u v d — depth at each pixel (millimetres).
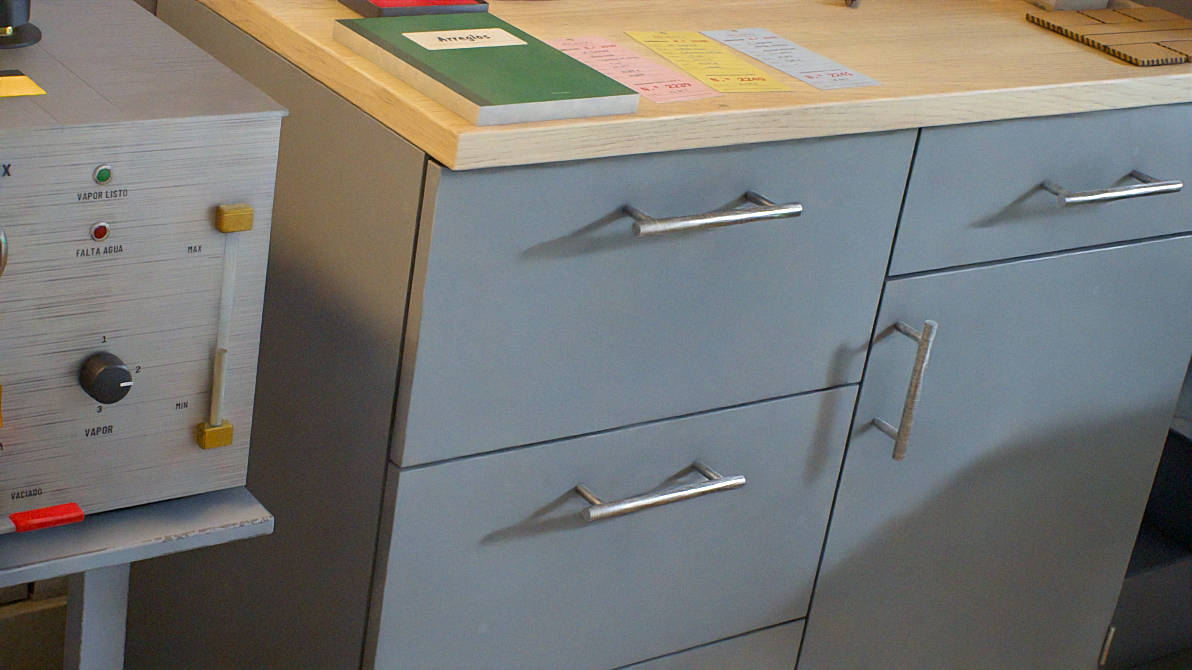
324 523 1717
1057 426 2108
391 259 1576
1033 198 1928
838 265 1808
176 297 1407
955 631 2157
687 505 1825
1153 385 2180
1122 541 2275
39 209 1319
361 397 1640
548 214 1587
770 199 1723
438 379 1592
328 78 1620
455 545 1678
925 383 1951
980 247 1913
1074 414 2117
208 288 1419
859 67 1801
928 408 1970
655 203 1648
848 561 1997
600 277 1647
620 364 1702
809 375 1847
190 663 1975
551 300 1627
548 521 1730
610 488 1757
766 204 1685
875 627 2070
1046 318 2019
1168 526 2994
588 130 1548
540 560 1744
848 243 1803
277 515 1786
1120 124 1958
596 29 1786
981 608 2167
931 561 2079
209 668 1941
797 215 1686
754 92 1683
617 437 1736
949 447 2015
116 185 1344
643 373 1722
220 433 1462
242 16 1725
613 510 1705
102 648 1644
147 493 1462
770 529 1907
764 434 1845
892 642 2098
